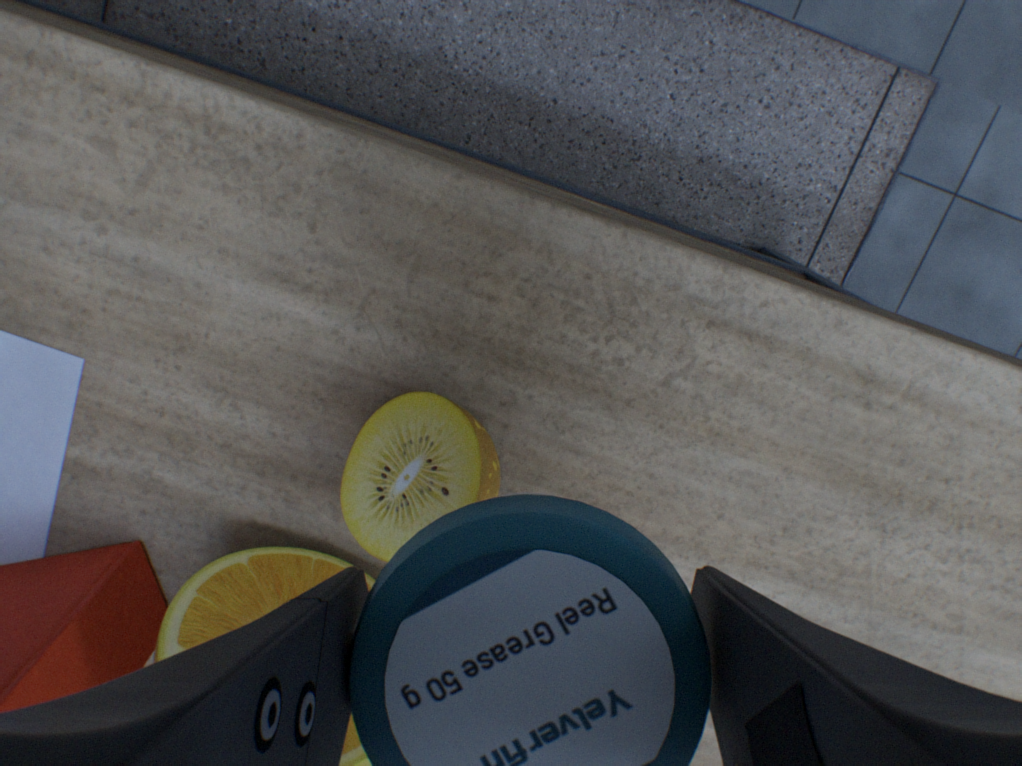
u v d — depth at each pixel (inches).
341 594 4.84
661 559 4.83
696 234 36.08
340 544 11.05
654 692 4.79
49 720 2.54
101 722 2.51
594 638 4.76
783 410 10.40
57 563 10.78
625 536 4.75
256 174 9.38
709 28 39.84
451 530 4.73
